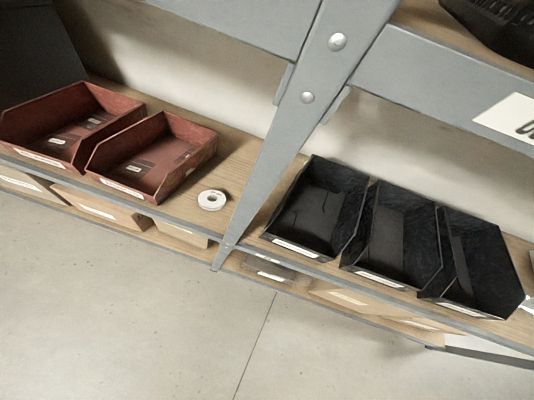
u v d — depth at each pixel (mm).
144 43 579
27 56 486
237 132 725
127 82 713
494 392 957
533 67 133
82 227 934
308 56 119
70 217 946
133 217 732
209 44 530
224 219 520
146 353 748
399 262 570
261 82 573
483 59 105
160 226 831
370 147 643
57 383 658
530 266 695
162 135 615
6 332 694
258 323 886
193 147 629
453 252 502
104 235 937
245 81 584
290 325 911
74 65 580
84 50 657
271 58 514
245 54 524
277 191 615
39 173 478
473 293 570
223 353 800
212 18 118
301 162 716
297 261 503
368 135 611
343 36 106
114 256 899
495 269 554
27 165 477
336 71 121
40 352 687
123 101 569
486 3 164
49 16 481
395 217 667
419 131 556
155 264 920
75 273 832
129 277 868
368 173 734
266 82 568
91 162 454
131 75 684
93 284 825
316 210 604
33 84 524
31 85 522
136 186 510
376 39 105
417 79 113
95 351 719
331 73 123
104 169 498
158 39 558
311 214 591
